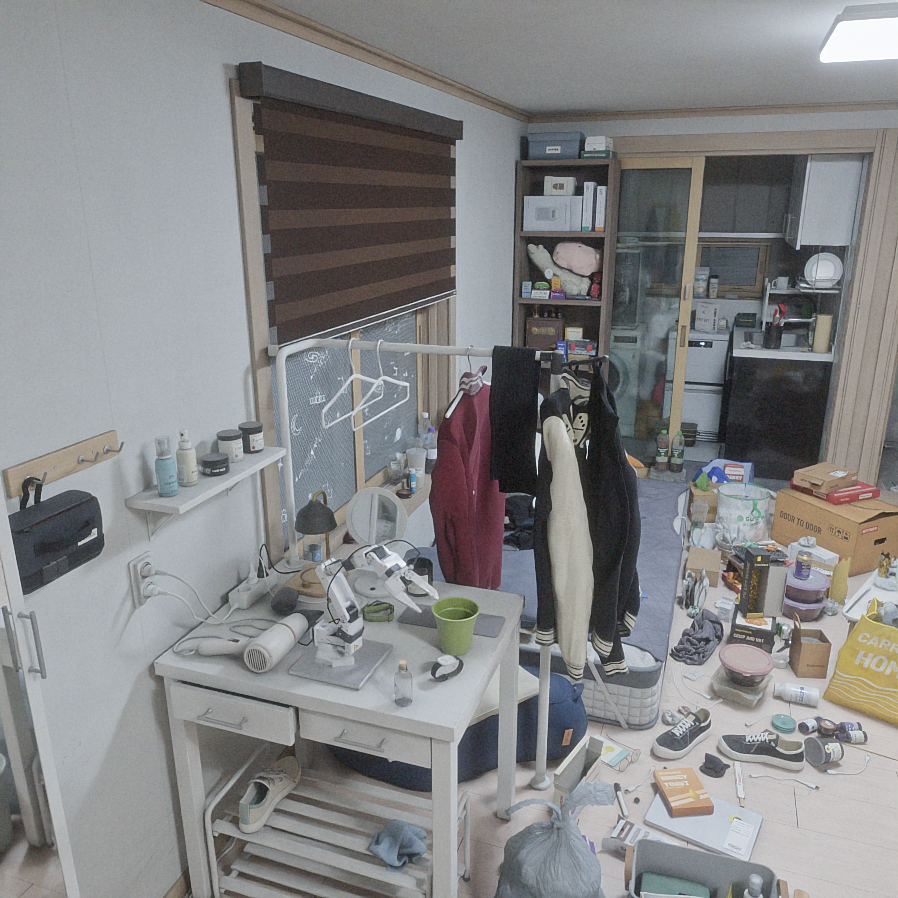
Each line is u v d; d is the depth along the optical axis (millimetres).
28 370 1488
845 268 4797
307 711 1771
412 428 3952
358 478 3182
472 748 2486
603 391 2012
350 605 1825
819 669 3067
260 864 2226
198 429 2000
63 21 1485
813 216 4754
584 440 2080
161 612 1932
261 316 2195
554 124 4720
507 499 3980
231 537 2189
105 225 1635
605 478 2001
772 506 4816
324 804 2447
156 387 1834
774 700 2947
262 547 2205
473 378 2169
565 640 2098
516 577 2988
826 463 4299
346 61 2545
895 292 4360
